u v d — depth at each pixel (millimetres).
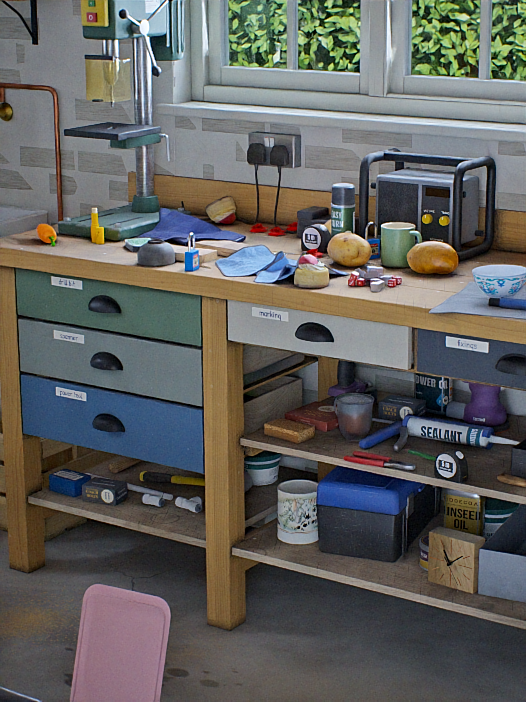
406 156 3956
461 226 3826
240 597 4000
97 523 4697
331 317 3610
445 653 3858
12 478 4293
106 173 4681
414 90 4181
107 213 4335
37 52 4728
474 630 3980
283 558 3862
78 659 3175
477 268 3516
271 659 3833
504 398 4110
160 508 4192
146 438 3997
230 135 4407
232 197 4416
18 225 4698
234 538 3939
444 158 3900
